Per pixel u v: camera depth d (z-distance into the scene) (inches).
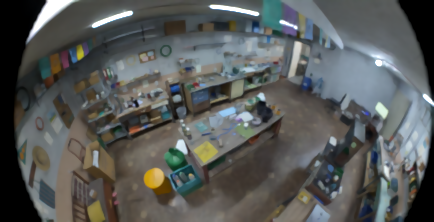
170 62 109.17
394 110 50.43
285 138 108.97
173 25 81.35
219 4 57.98
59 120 34.84
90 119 71.53
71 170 34.69
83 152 57.40
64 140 36.87
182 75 124.75
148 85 107.39
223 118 84.60
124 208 52.95
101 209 34.22
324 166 50.79
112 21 40.20
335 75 145.41
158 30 84.76
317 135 110.23
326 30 42.44
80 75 56.40
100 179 50.51
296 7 22.33
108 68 69.21
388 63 32.63
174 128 117.94
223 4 57.92
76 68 50.54
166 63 107.27
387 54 21.12
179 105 140.84
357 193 50.94
